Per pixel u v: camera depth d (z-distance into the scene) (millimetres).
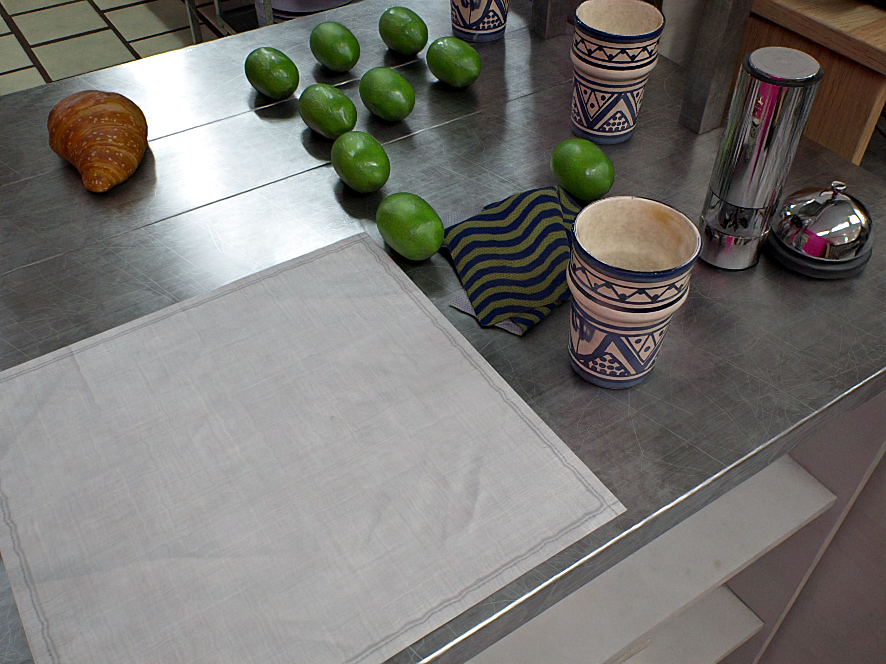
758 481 959
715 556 891
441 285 664
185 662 448
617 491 527
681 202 744
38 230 710
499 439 555
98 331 625
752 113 585
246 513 513
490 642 485
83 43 3264
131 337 619
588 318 549
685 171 778
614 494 526
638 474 537
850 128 832
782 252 677
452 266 680
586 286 531
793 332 629
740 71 587
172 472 534
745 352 614
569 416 570
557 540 501
